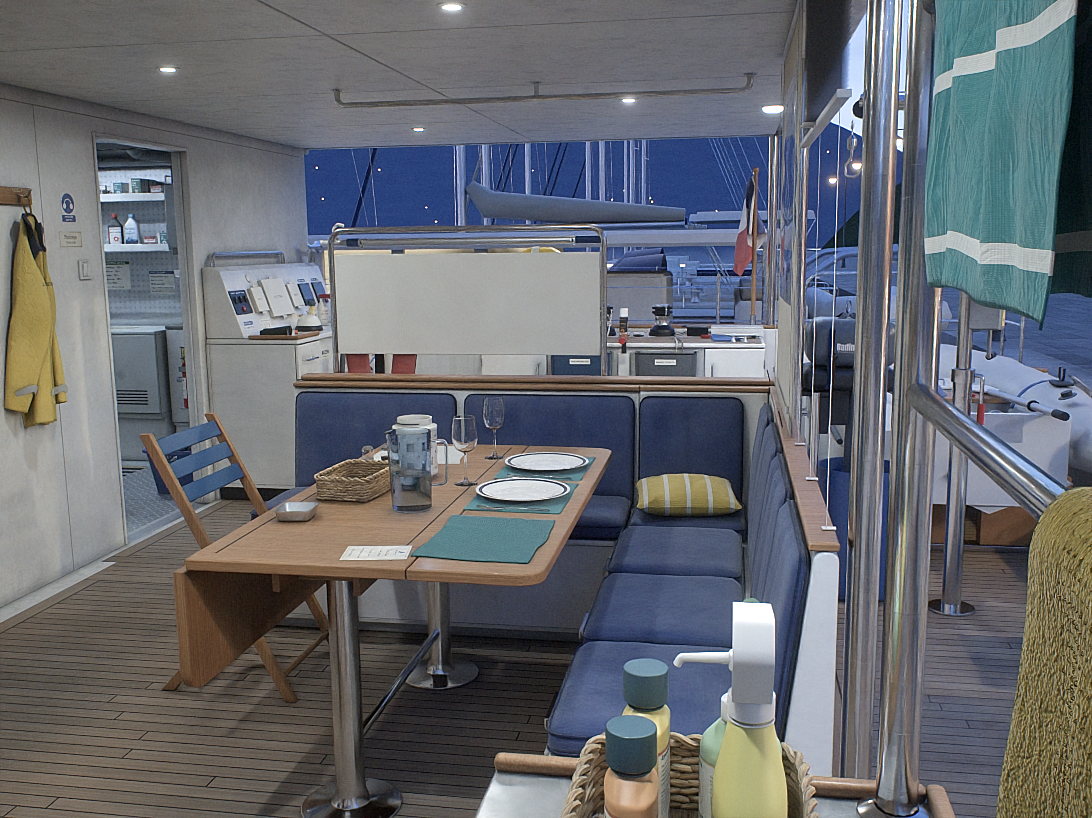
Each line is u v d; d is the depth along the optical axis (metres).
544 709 3.217
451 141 6.701
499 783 1.031
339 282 4.367
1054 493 0.496
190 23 3.099
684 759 0.961
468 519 2.628
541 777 1.041
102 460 4.868
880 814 0.947
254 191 6.373
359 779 2.638
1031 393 4.956
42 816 2.644
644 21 3.150
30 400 4.251
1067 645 0.433
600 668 2.353
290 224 6.900
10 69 3.846
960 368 3.879
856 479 1.893
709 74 4.158
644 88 4.512
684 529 3.491
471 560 2.291
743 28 3.271
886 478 4.037
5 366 4.206
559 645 3.729
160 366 6.935
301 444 4.264
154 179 7.234
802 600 1.957
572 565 3.673
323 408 4.238
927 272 0.742
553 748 2.104
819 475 4.180
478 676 3.469
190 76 4.051
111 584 4.471
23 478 4.324
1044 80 0.476
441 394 4.170
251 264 6.349
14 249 4.248
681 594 2.836
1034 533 0.469
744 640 0.706
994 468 0.585
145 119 5.179
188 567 2.333
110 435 4.928
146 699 3.324
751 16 3.099
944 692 3.303
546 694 3.324
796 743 1.986
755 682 0.711
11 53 3.535
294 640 3.808
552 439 4.069
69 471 4.626
